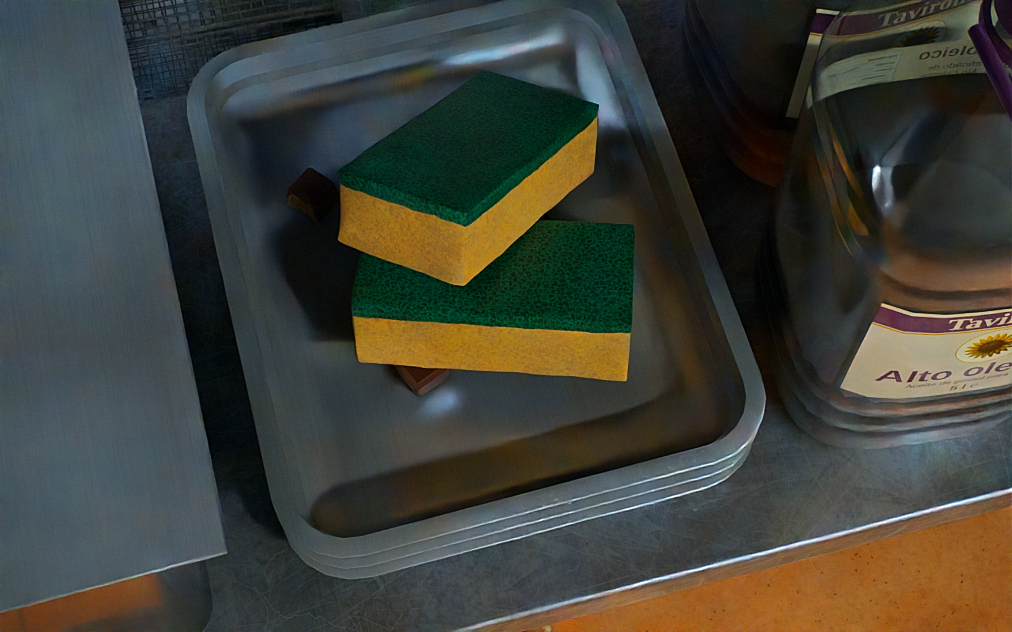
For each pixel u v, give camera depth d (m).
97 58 0.759
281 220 0.894
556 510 0.794
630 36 0.902
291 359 0.851
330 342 0.859
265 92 0.919
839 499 0.858
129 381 0.682
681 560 0.843
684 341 0.855
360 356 0.820
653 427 0.836
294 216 0.895
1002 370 0.776
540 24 0.935
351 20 1.005
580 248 0.824
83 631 0.753
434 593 0.836
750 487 0.862
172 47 0.930
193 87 0.888
